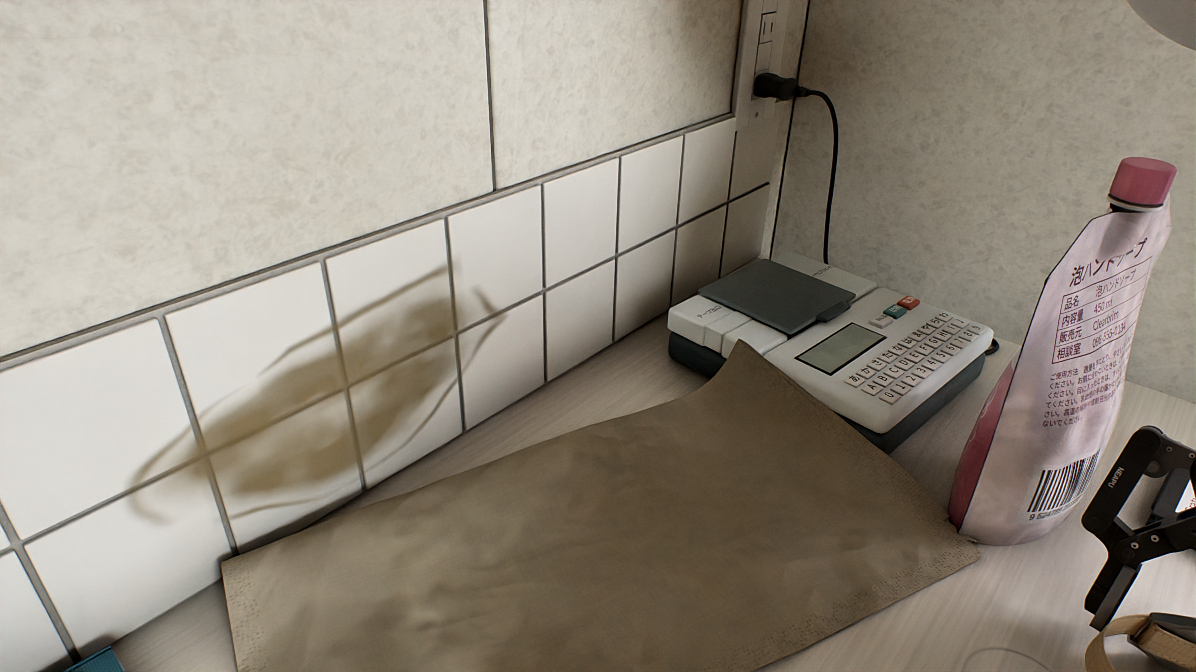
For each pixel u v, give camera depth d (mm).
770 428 535
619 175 565
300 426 419
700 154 638
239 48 334
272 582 396
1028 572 435
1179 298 602
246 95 343
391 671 370
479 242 476
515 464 477
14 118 281
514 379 552
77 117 297
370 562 417
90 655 372
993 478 430
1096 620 383
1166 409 577
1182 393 626
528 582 418
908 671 378
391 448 480
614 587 416
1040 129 621
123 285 331
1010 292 685
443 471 499
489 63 447
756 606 407
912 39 659
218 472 390
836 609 407
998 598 418
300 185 379
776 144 757
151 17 304
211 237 354
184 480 376
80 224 310
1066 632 400
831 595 414
